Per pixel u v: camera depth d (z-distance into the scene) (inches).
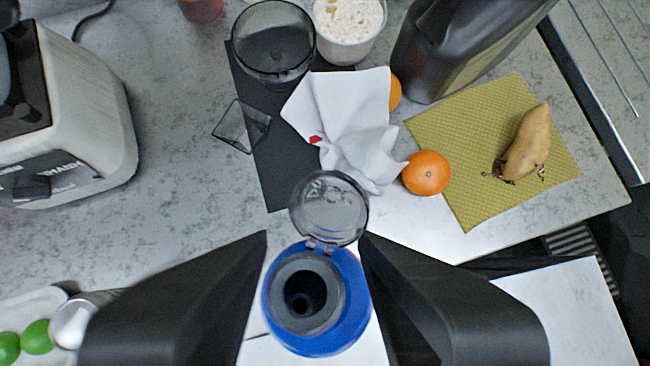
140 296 3.07
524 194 21.16
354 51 21.07
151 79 22.85
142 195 21.06
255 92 22.62
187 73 22.97
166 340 2.62
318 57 23.23
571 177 21.42
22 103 14.46
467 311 2.80
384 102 18.99
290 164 21.50
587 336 23.73
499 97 22.65
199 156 21.65
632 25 23.98
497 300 2.96
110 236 20.48
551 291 24.40
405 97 22.64
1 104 14.21
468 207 20.96
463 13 16.98
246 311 4.58
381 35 23.70
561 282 24.55
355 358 23.34
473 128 22.14
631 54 23.37
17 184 16.13
